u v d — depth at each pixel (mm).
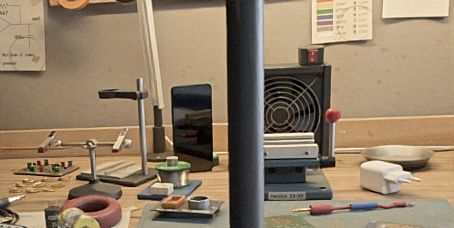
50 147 936
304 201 901
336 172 1048
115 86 1259
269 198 922
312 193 910
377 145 1181
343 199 908
